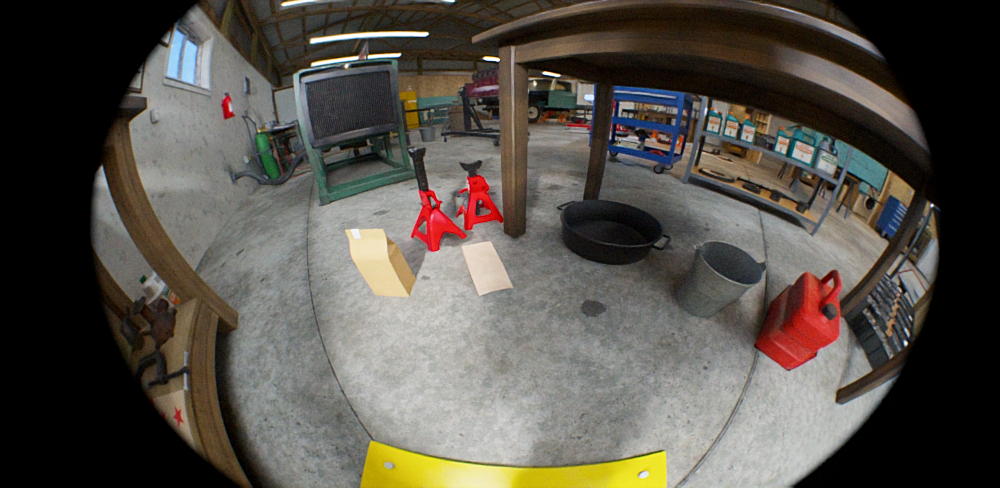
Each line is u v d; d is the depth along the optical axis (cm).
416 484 12.1
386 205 112.5
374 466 13.9
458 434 25.3
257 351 30.3
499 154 215.9
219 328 27.9
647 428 23.6
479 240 83.4
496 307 56.0
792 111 30.4
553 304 56.7
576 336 47.3
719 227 91.0
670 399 28.8
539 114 612.3
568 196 120.0
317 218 100.9
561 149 243.9
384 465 14.5
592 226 91.6
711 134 116.7
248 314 40.3
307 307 49.4
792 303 30.2
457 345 45.2
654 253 74.8
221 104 78.2
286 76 345.9
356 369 35.6
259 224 96.0
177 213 40.2
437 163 190.0
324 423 20.3
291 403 21.5
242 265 60.7
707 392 27.5
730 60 16.7
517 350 44.4
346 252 75.1
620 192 127.2
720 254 50.7
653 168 186.3
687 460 13.0
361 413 25.7
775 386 20.4
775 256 66.8
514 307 56.0
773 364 26.6
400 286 54.9
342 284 60.0
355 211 107.1
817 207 134.6
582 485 13.1
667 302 54.2
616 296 58.1
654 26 20.7
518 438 25.1
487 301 57.8
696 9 11.8
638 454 18.2
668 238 67.1
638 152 166.7
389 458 16.7
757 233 85.1
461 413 29.9
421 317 51.9
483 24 597.8
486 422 28.3
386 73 106.0
